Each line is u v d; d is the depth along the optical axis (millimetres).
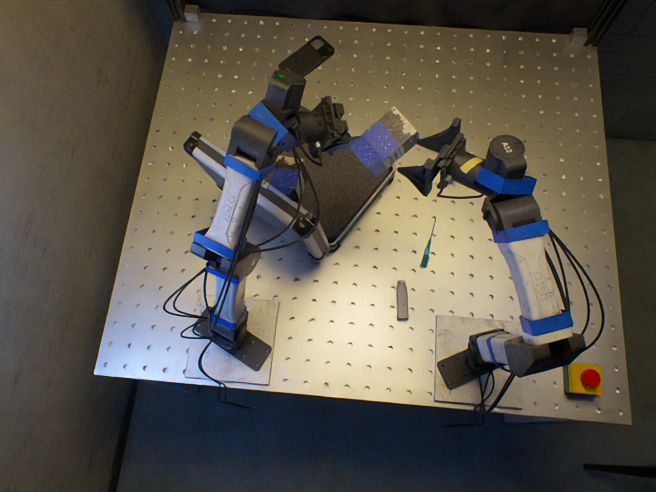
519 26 1650
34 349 1443
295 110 919
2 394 1321
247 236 1450
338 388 1313
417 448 2085
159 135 1559
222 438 2111
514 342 943
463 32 1661
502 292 1385
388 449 2086
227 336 1222
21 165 1320
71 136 1538
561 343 896
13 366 1356
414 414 2127
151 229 1462
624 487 2026
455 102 1578
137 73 1947
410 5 1621
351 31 1670
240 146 880
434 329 1357
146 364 1341
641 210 2396
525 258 882
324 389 1313
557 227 1442
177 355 1347
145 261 1432
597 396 1296
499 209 892
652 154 2488
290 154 1442
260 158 872
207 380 1326
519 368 933
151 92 2091
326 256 1427
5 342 1316
